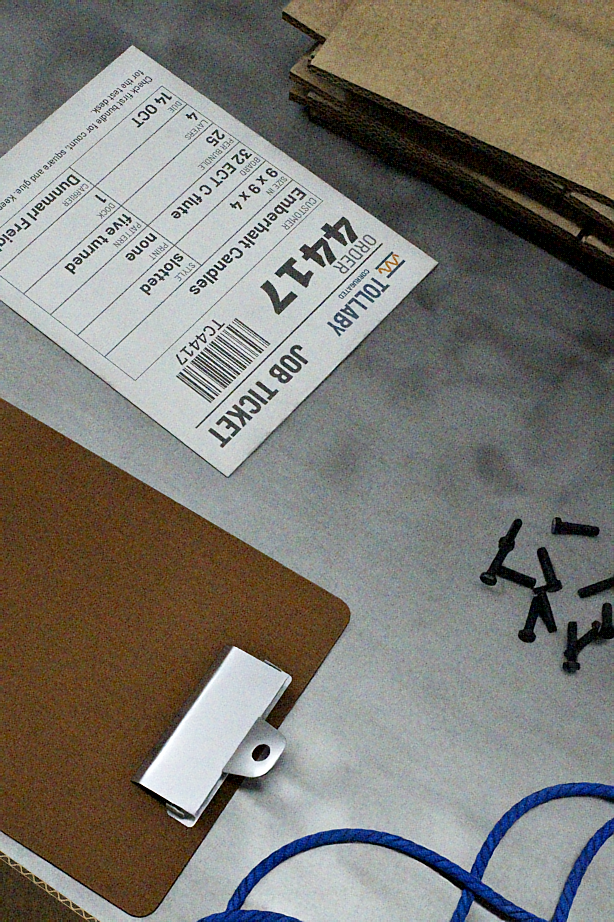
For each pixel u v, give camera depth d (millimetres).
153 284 997
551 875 860
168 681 893
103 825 859
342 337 987
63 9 1084
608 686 905
